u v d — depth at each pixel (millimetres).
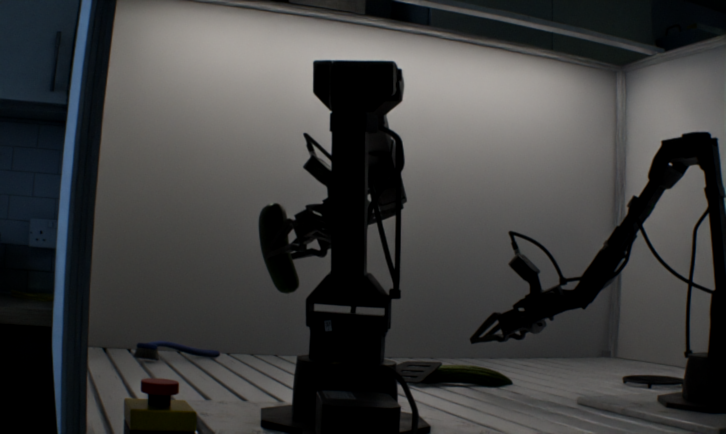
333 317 1042
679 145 1320
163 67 1888
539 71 2243
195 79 1914
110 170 1838
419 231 2099
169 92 1891
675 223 2095
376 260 2057
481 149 2169
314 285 1999
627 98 2317
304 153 2001
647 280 2186
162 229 1877
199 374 1519
